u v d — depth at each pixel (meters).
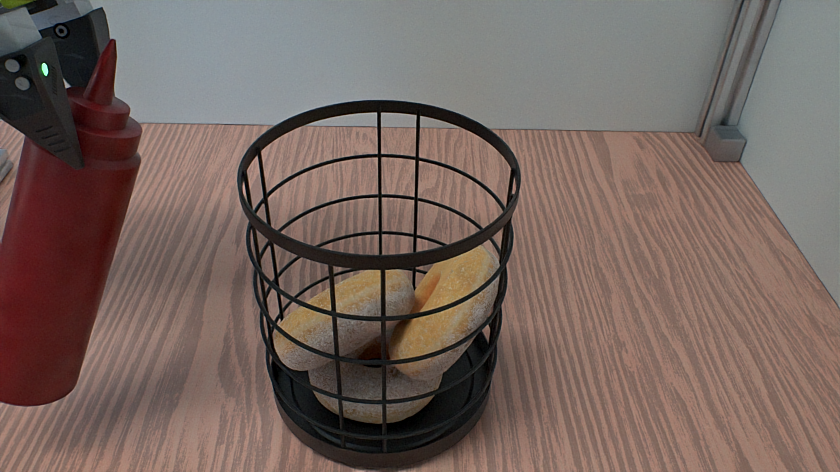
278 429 0.452
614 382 0.490
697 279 0.578
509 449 0.445
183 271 0.568
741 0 0.664
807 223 0.600
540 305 0.549
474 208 0.646
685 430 0.460
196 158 0.699
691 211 0.652
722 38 0.699
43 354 0.379
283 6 0.673
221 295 0.547
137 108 0.739
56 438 0.442
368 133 0.746
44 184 0.340
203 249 0.590
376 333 0.437
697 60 0.714
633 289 0.566
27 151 0.341
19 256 0.355
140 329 0.517
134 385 0.477
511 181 0.389
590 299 0.556
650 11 0.681
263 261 0.580
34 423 0.451
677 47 0.705
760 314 0.548
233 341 0.510
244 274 0.567
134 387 0.475
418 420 0.453
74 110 0.339
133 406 0.463
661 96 0.739
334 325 0.354
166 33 0.688
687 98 0.741
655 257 0.598
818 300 0.562
